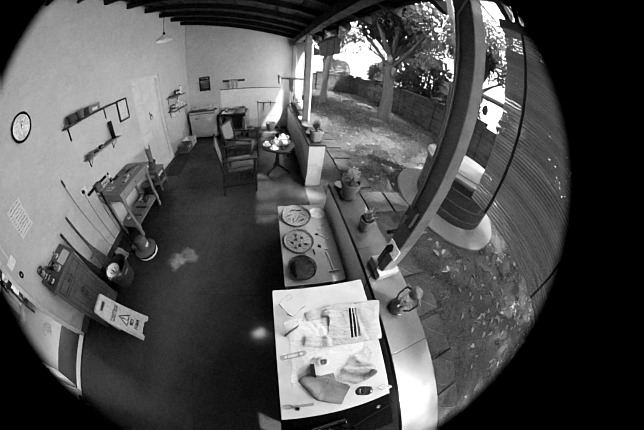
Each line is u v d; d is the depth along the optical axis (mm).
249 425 477
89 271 1042
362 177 3377
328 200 1967
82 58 935
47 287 449
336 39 1896
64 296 579
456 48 323
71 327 570
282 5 1700
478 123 3882
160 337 1116
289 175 3458
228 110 4962
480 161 4104
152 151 3236
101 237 1629
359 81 13676
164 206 2694
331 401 389
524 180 222
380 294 921
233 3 2008
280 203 2823
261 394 793
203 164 3801
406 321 722
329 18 1455
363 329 732
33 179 591
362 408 314
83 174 1388
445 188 600
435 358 706
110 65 1512
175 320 1314
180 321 1317
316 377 530
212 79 4529
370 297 981
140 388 528
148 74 2560
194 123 4759
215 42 3891
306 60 2807
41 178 710
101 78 1423
